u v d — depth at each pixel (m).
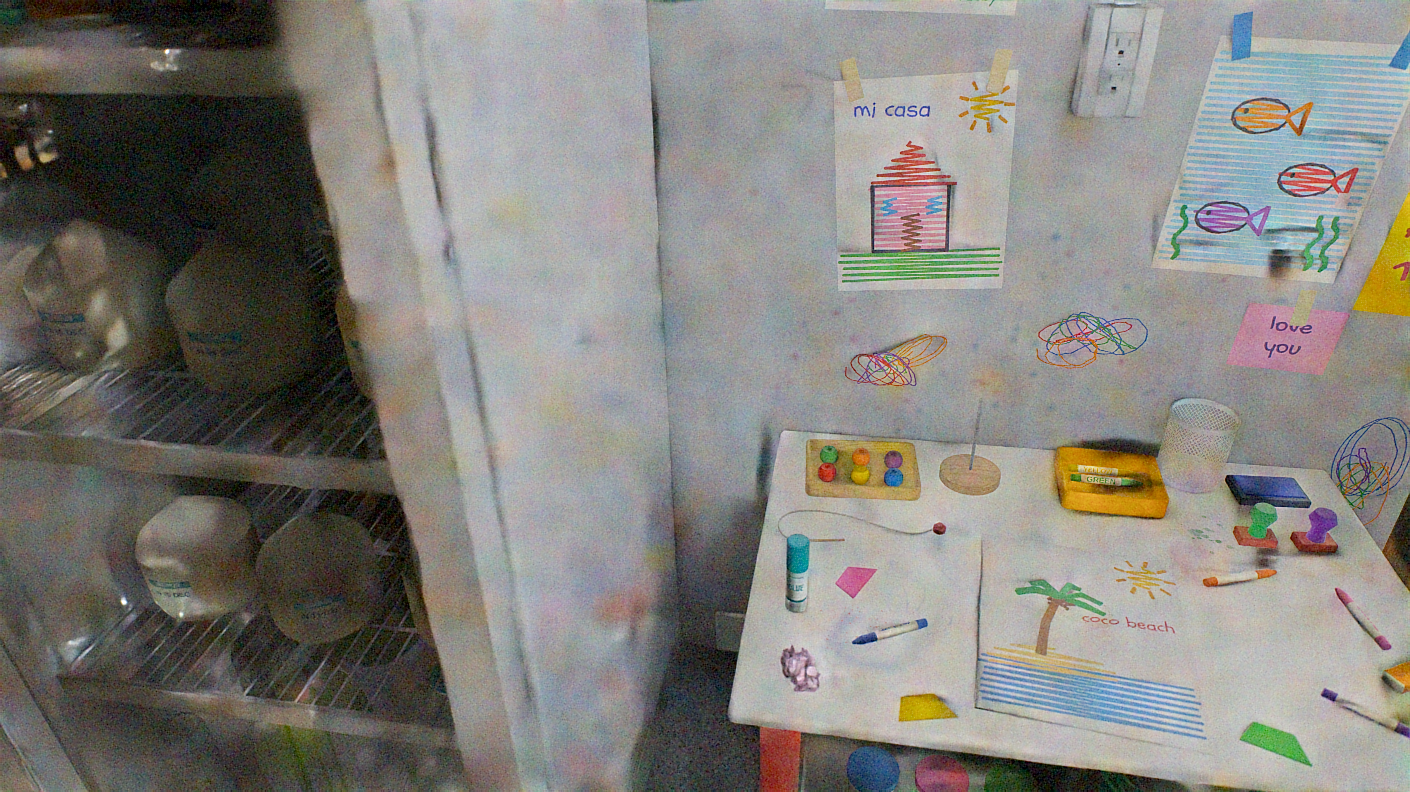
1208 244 1.137
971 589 1.050
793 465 1.272
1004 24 1.052
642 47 1.054
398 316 0.579
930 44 1.076
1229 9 1.004
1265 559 1.080
